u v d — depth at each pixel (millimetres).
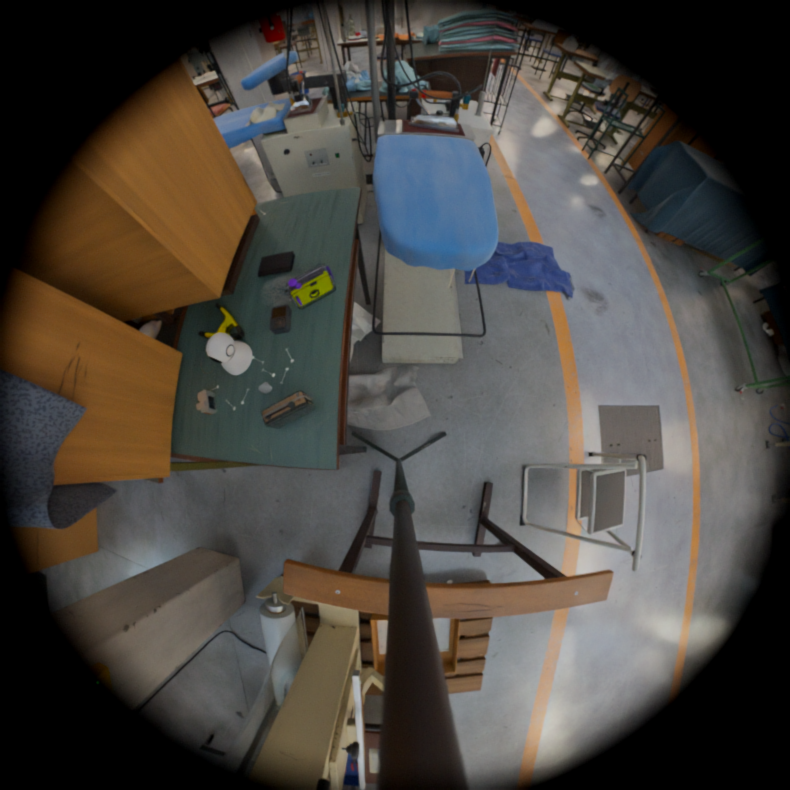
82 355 288
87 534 1121
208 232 409
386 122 709
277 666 723
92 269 289
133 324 616
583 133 2045
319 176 1155
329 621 998
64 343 250
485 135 753
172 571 852
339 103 729
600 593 434
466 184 610
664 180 1286
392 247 601
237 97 990
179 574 849
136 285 377
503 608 444
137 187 213
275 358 613
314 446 573
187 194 315
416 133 687
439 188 604
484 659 970
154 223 266
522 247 1582
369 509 1220
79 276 293
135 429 430
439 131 680
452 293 1406
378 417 1376
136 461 425
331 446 573
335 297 641
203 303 654
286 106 799
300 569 469
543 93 2457
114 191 183
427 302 1395
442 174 620
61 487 243
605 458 1310
